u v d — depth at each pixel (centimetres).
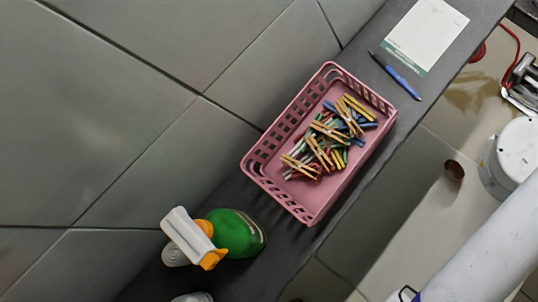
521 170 106.8
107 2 42.8
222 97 67.8
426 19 94.3
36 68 40.9
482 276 63.4
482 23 93.9
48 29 39.6
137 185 63.5
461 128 139.0
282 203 73.8
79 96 46.5
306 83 88.6
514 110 140.8
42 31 39.3
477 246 65.1
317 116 84.2
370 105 87.6
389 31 93.6
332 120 84.8
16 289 55.8
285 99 85.2
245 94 72.6
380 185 133.3
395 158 136.0
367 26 94.1
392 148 85.0
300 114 87.6
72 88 45.2
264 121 83.5
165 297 76.7
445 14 94.6
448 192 132.3
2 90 39.5
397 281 124.2
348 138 81.9
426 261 125.8
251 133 82.2
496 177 120.3
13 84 40.0
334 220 80.7
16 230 50.2
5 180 45.2
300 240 79.6
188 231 59.6
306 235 79.8
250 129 81.0
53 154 48.2
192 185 75.9
